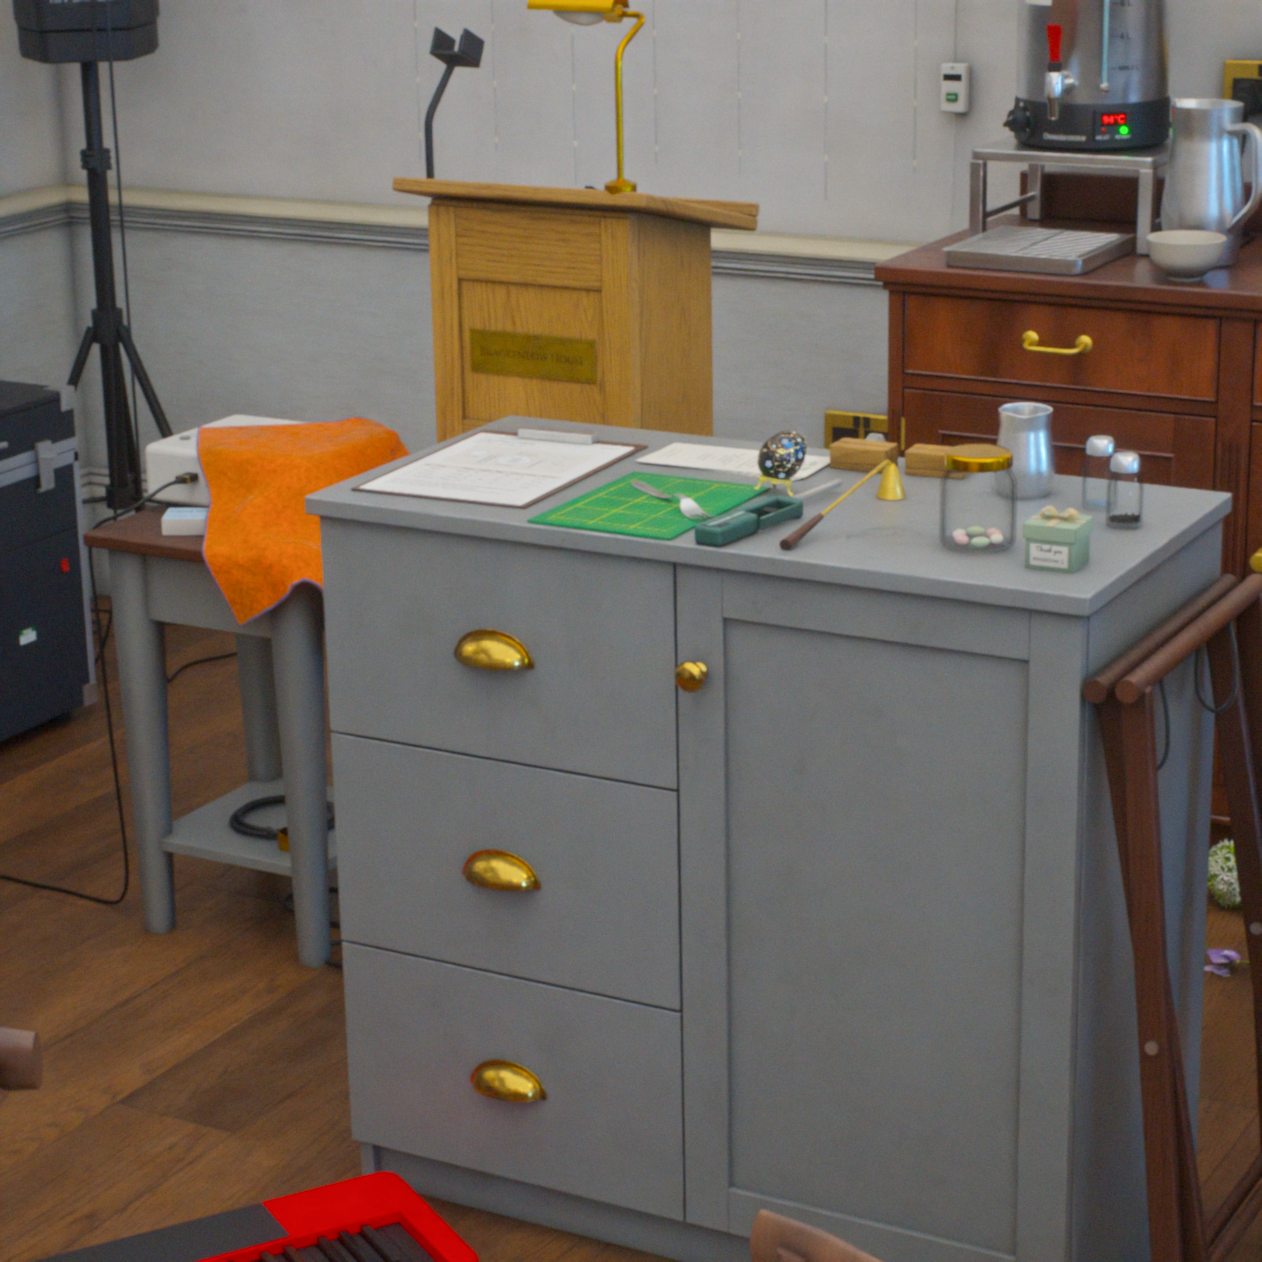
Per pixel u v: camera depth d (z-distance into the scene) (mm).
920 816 3074
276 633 4104
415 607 3311
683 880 3232
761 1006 3236
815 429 5229
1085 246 4421
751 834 3182
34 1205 3576
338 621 3369
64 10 5216
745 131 5139
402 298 5585
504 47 5330
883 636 3029
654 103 5153
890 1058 3172
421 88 5439
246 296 5763
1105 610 2970
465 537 3251
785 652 3100
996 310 4408
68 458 5195
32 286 5856
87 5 5220
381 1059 3515
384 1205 3405
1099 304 4313
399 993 3473
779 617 3083
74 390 5184
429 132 4019
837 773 3109
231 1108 3818
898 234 5050
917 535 3120
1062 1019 3047
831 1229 3261
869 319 5120
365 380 5678
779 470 3272
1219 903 4414
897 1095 3180
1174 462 4335
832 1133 3235
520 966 3374
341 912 3484
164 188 5790
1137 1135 3292
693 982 3262
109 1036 4036
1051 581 2944
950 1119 3156
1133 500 3242
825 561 3030
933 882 3087
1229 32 4677
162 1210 3557
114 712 5375
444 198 4066
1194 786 3314
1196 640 3050
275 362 5771
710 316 4155
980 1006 3100
